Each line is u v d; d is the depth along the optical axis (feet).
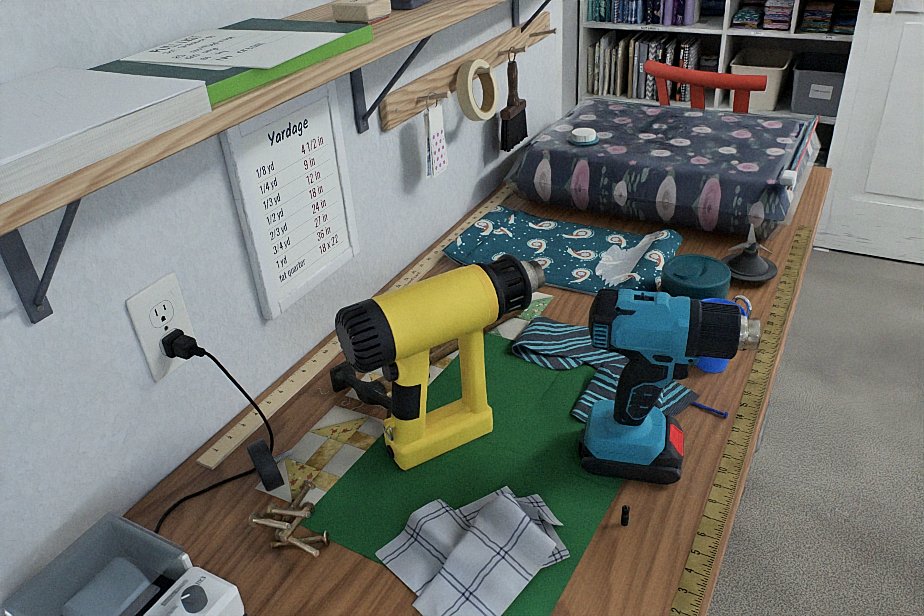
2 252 2.147
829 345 8.178
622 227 4.496
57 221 2.308
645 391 2.596
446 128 4.361
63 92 1.893
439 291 2.587
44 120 1.690
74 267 2.395
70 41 2.217
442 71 4.074
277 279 3.240
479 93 4.634
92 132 1.642
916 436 6.905
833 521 6.145
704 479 2.740
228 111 1.980
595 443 2.712
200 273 2.891
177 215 2.728
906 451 6.753
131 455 2.774
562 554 2.478
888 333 8.290
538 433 3.007
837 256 9.796
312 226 3.376
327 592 2.432
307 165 3.251
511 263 2.741
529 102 5.347
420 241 4.374
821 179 4.899
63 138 1.581
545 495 2.724
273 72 2.149
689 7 10.354
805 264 4.002
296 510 2.637
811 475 6.592
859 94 8.781
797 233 4.284
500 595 2.341
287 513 2.653
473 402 2.941
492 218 4.542
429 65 4.046
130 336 2.655
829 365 7.883
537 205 4.838
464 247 4.279
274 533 2.658
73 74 2.054
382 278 4.088
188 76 2.058
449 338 2.639
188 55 2.261
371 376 3.404
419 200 4.263
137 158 1.758
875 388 7.519
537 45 5.258
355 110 3.528
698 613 2.276
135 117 1.732
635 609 2.303
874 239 9.553
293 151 3.149
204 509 2.777
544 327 3.575
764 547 5.977
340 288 3.754
